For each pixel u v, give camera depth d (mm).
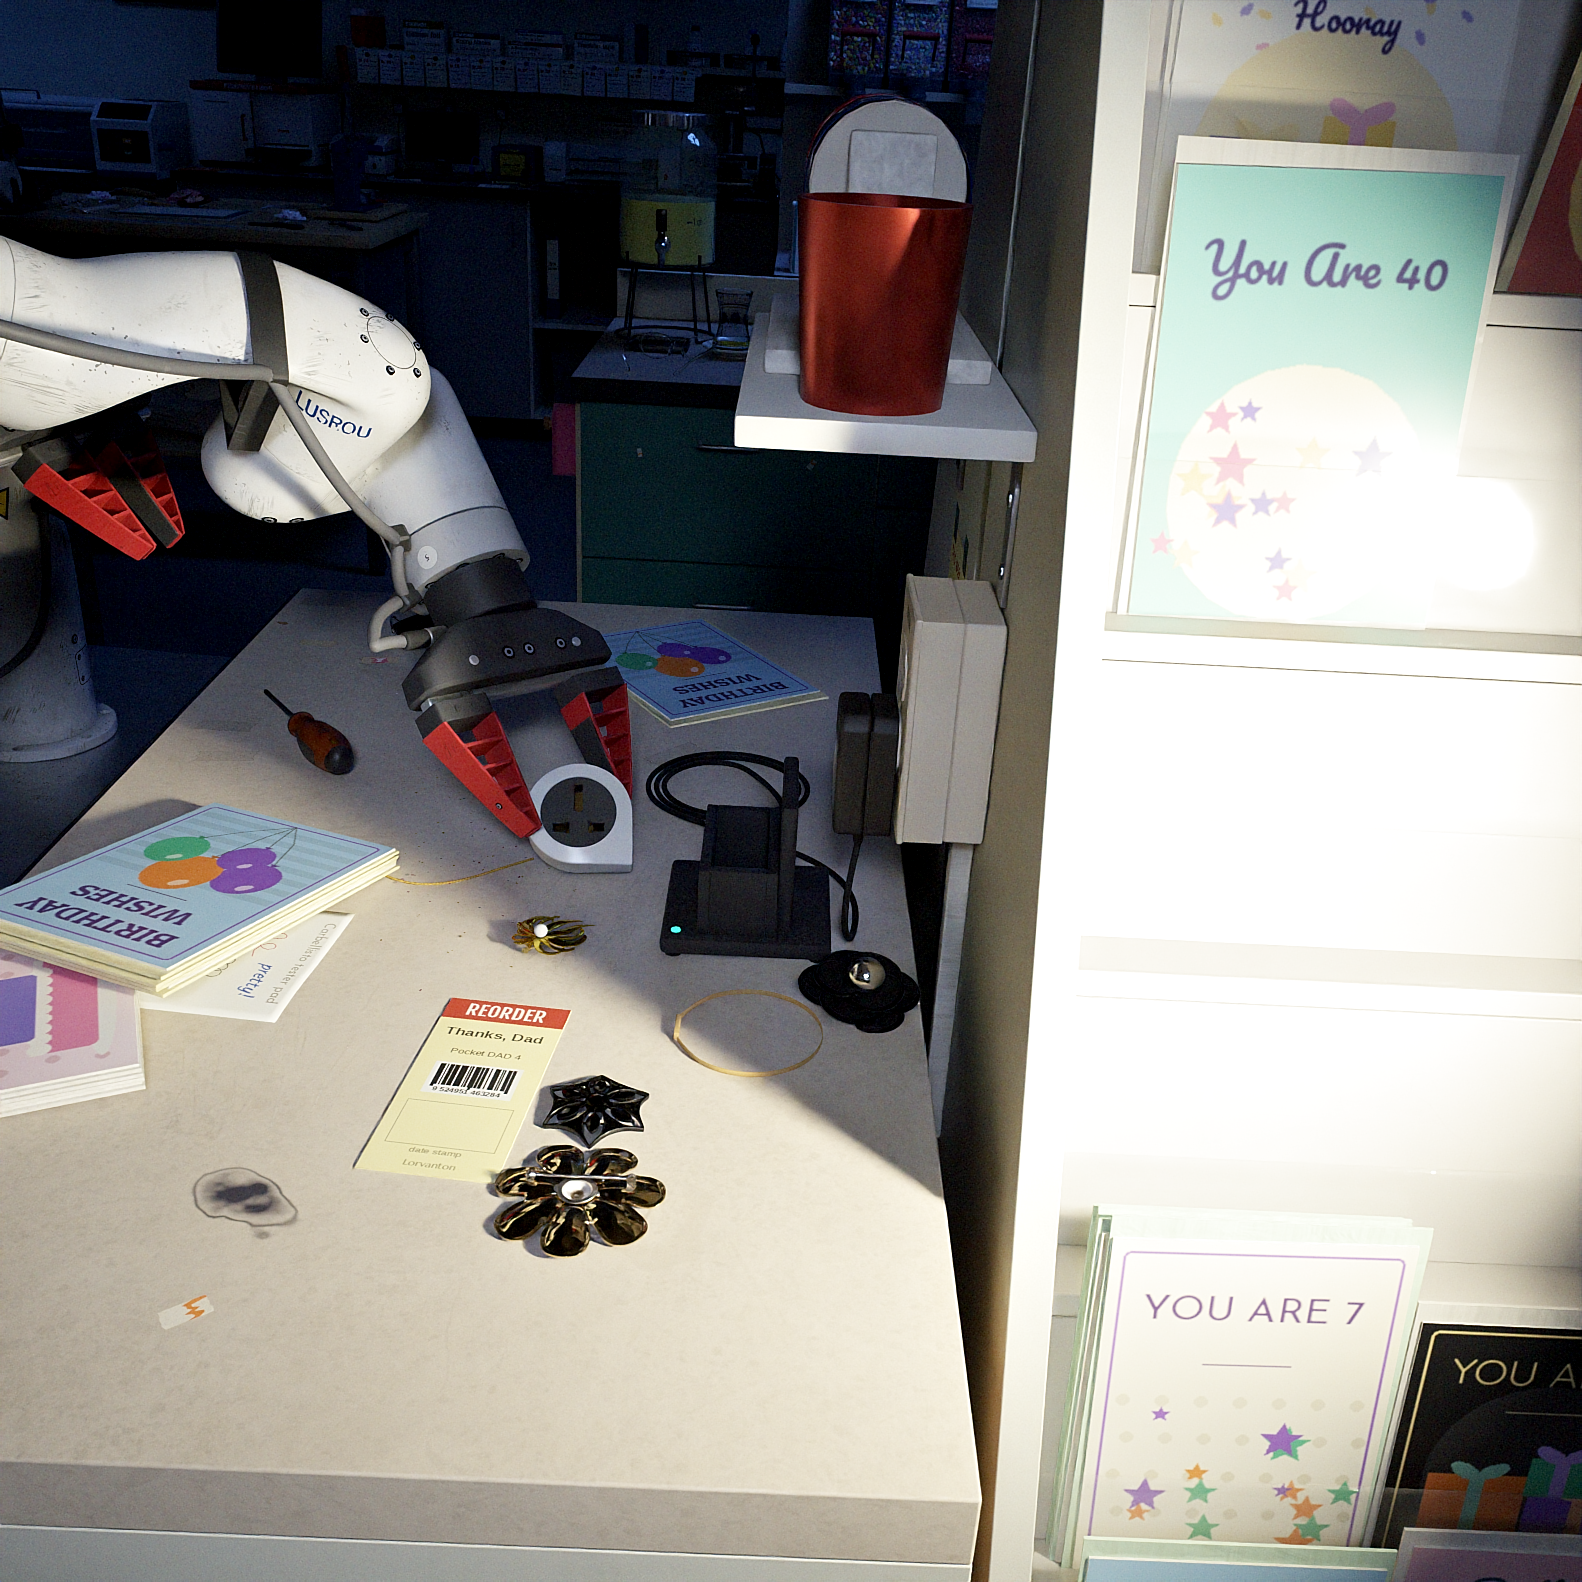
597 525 2453
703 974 787
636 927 826
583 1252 596
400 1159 643
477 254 5486
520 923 811
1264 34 606
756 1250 606
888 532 2454
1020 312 721
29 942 730
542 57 5590
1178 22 606
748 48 5616
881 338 644
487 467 899
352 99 5813
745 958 803
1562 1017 648
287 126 5480
